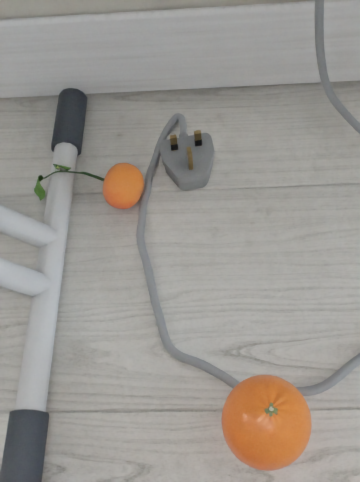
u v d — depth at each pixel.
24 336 0.433
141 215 0.472
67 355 0.423
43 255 0.440
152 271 0.448
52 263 0.436
